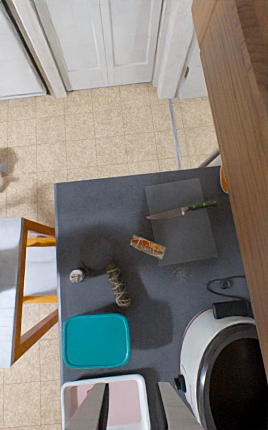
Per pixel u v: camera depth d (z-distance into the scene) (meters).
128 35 1.399
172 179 0.664
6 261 0.602
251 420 0.485
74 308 0.598
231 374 0.505
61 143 1.714
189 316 0.583
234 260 0.608
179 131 1.698
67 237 0.639
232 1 0.143
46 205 1.613
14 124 1.765
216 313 0.475
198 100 1.748
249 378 0.502
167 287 0.600
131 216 0.645
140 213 0.646
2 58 1.375
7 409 1.350
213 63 0.177
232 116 0.156
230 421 0.486
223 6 0.154
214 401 0.495
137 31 1.379
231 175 0.166
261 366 0.506
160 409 0.106
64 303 0.601
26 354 1.411
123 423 0.534
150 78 1.751
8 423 1.335
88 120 1.747
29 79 1.552
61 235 0.640
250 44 0.133
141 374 0.559
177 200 0.649
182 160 1.647
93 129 1.729
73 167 1.668
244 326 0.421
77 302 0.600
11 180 1.665
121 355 0.516
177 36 1.259
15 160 1.698
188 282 0.601
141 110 1.748
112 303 0.597
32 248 1.230
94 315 0.535
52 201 1.618
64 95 1.787
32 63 1.508
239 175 0.155
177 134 1.693
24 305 1.473
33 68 1.514
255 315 0.153
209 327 0.467
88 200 0.660
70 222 0.648
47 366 1.392
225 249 0.615
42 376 1.381
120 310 0.592
